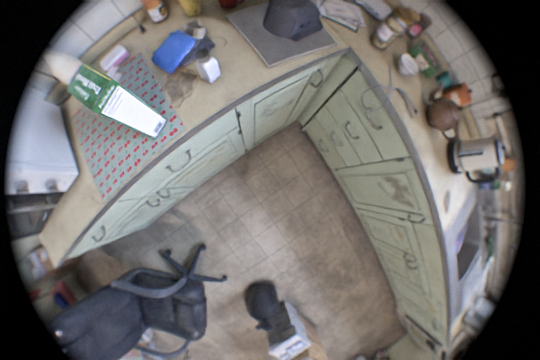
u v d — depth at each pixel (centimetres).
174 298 77.8
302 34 39.5
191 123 39.9
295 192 134.4
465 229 59.6
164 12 34.2
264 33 39.5
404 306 124.4
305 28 38.9
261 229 133.0
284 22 34.5
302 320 132.1
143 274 77.5
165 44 36.0
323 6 41.3
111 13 26.0
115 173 38.0
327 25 42.1
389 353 146.5
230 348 134.3
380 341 152.4
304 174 134.6
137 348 60.2
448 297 55.0
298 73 47.3
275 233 134.1
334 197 137.5
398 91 45.0
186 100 39.5
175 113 39.2
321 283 139.4
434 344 80.0
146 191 56.0
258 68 40.8
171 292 67.8
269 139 131.4
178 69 38.9
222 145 71.0
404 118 45.3
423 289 80.4
